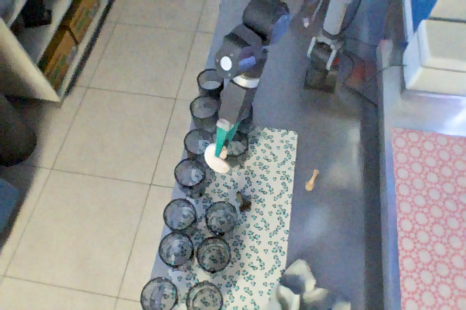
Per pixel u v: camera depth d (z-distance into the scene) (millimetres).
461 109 959
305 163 1020
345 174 1001
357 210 950
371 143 1046
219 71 664
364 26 1272
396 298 741
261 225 936
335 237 917
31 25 2016
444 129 931
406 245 791
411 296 741
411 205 835
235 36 640
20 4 1732
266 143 1053
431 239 796
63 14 2081
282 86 1154
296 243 913
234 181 998
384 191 870
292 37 1255
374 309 835
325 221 938
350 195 971
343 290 856
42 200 1949
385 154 902
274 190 982
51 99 2137
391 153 902
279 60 1206
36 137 2135
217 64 661
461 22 993
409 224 813
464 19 983
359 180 991
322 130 1071
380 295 849
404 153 900
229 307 844
